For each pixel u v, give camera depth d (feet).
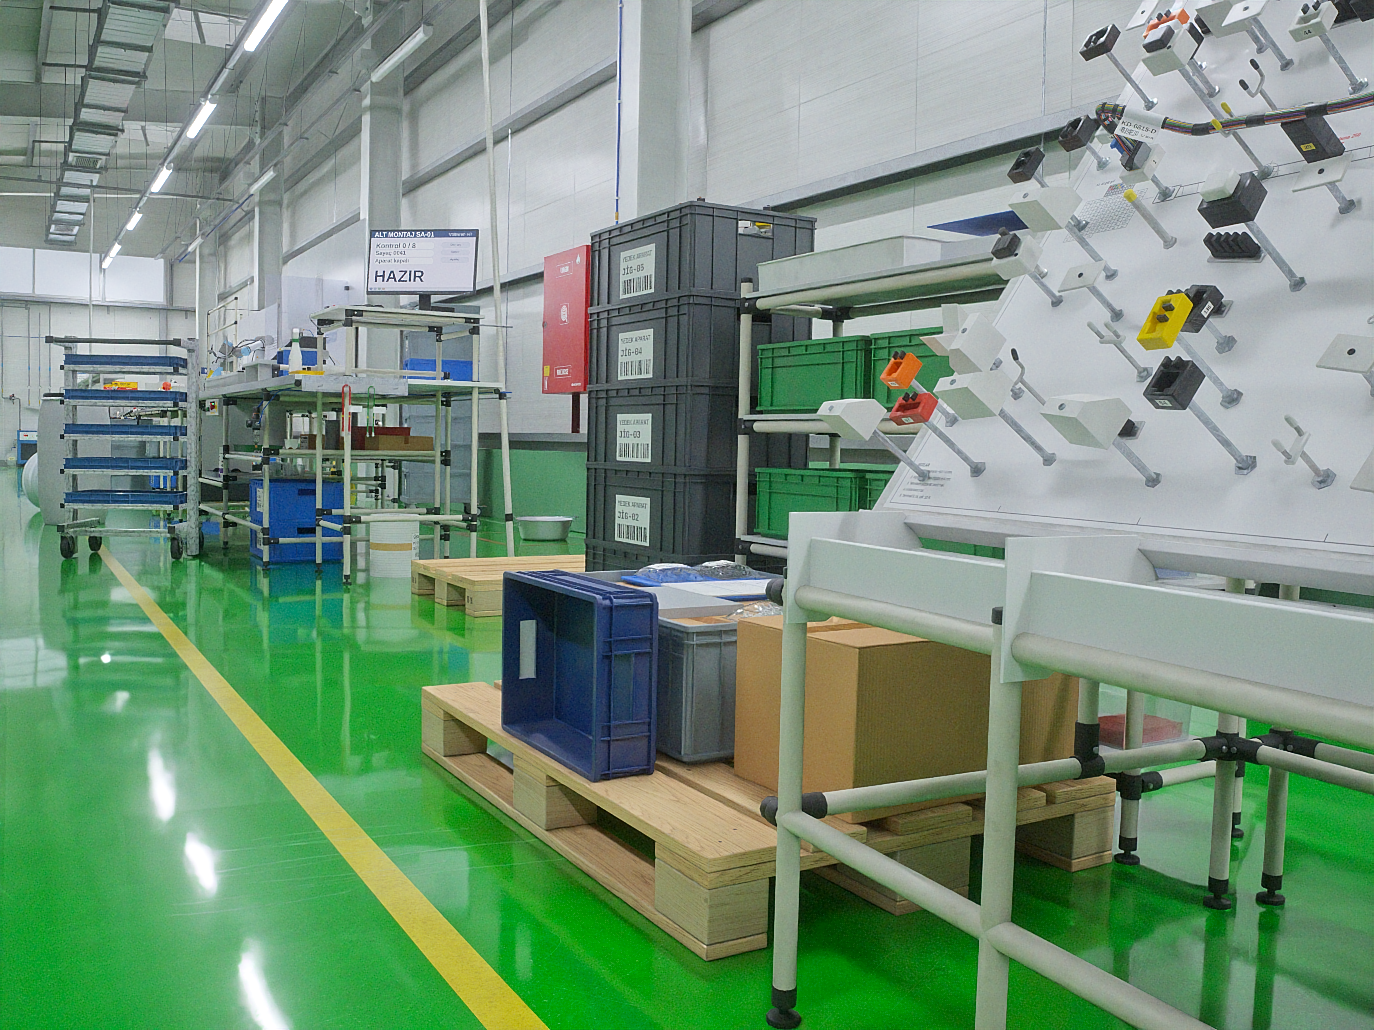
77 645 12.338
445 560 17.297
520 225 33.255
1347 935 5.478
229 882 5.914
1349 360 3.214
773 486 9.443
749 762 6.298
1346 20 4.436
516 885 5.996
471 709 7.829
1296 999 4.823
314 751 8.449
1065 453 4.220
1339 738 2.490
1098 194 5.098
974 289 8.785
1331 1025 4.593
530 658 8.420
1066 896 5.970
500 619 14.879
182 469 21.170
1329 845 6.771
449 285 18.955
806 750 5.885
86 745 8.412
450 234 19.030
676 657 6.632
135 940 5.185
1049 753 6.324
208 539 25.082
